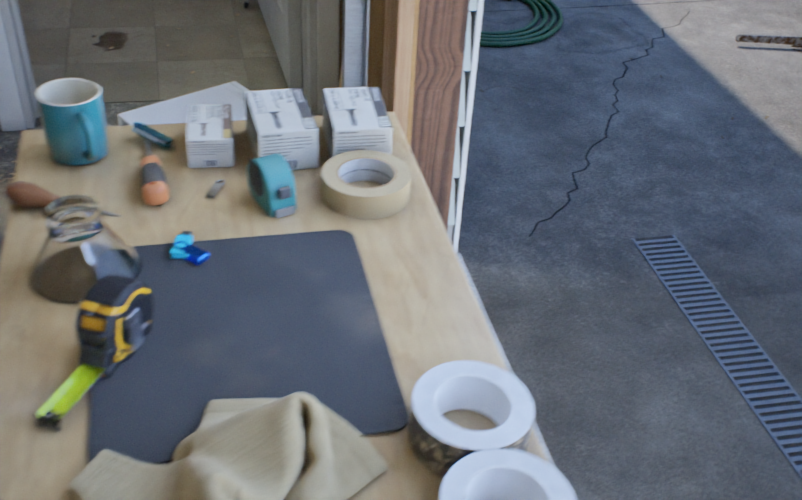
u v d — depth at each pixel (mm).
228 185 1356
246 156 1421
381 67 2685
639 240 2819
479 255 2718
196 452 914
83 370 1036
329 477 928
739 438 2214
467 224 2838
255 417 920
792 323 2555
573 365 2375
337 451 963
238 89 2758
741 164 3200
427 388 981
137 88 3391
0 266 1185
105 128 1381
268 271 1198
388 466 964
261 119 1380
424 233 1289
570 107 3462
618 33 4003
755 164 3204
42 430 980
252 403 1011
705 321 2536
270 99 1430
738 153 3257
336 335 1110
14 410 1000
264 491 883
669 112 3469
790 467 2156
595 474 2102
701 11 4227
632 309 2563
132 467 936
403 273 1217
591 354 2411
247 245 1239
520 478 913
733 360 2420
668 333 2493
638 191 3035
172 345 1082
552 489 891
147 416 996
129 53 3602
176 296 1150
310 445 918
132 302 1034
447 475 897
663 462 2142
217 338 1095
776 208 2996
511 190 3000
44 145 1412
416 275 1215
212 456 911
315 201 1336
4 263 1190
